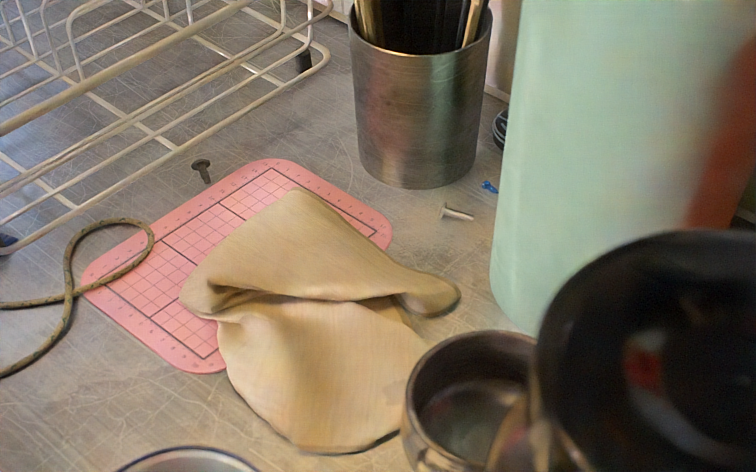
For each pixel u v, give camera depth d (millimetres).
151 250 641
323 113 745
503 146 712
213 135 727
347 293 594
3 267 636
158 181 692
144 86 767
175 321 603
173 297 616
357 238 643
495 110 747
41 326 603
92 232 658
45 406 563
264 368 558
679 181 457
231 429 552
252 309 590
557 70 434
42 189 687
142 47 802
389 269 620
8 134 727
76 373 579
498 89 754
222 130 731
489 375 548
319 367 565
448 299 605
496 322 606
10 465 536
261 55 795
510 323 605
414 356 567
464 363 536
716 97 415
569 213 491
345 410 554
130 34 815
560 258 521
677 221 482
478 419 540
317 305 598
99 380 575
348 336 583
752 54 399
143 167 702
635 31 393
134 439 548
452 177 687
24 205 676
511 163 515
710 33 387
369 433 544
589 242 500
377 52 594
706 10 382
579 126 446
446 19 663
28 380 575
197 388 572
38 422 555
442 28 656
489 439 533
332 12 830
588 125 442
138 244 648
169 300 615
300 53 765
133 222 658
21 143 720
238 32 817
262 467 536
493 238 599
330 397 555
